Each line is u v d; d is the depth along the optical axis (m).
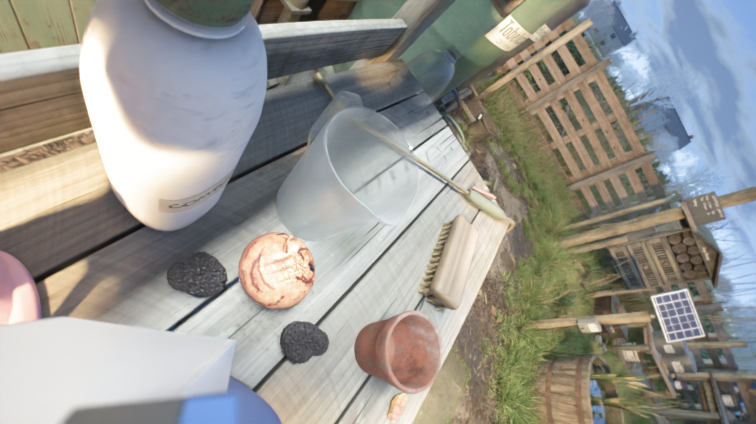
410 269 0.455
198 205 0.232
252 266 0.257
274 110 0.398
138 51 0.104
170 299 0.253
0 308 0.173
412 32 0.554
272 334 0.299
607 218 2.806
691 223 1.966
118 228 0.245
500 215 0.653
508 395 1.611
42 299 0.197
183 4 0.097
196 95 0.121
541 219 2.874
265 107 0.390
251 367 0.275
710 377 2.764
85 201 0.234
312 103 0.446
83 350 0.052
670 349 2.660
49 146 0.777
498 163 2.696
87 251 0.227
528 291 2.222
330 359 0.328
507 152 2.957
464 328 1.651
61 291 0.206
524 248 2.468
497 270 2.075
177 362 0.057
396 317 0.313
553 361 1.819
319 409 0.300
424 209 0.536
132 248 0.247
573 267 2.687
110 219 0.243
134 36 0.102
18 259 0.195
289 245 0.281
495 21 0.830
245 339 0.281
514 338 1.834
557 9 0.824
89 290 0.217
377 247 0.429
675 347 2.624
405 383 0.307
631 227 2.288
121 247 0.241
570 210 3.492
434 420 1.303
